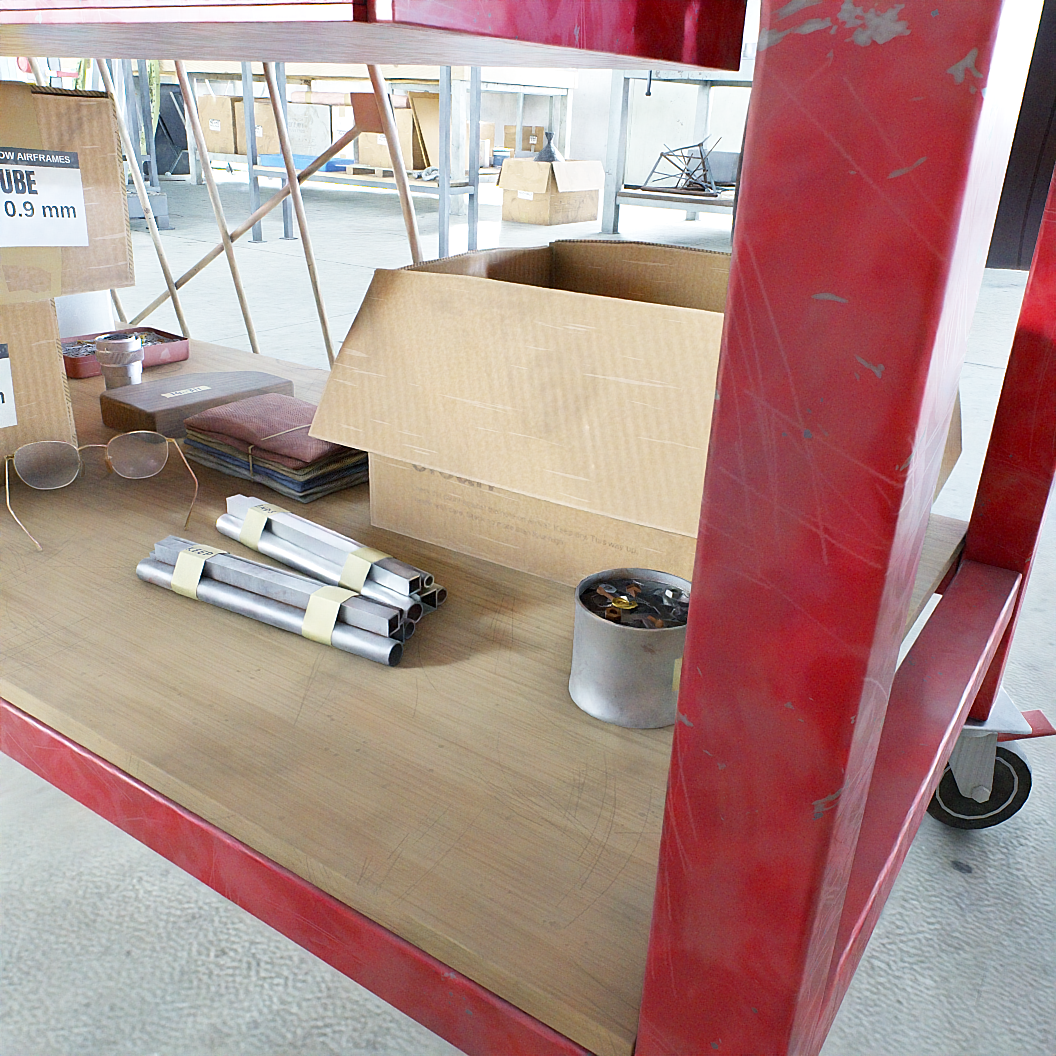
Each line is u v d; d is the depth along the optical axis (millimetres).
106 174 677
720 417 245
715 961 302
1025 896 813
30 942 726
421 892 407
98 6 556
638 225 5554
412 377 640
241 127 6443
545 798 465
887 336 217
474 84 3607
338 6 464
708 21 724
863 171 209
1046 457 729
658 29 666
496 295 624
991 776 851
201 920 752
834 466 232
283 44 690
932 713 574
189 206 5471
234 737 499
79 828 839
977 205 215
